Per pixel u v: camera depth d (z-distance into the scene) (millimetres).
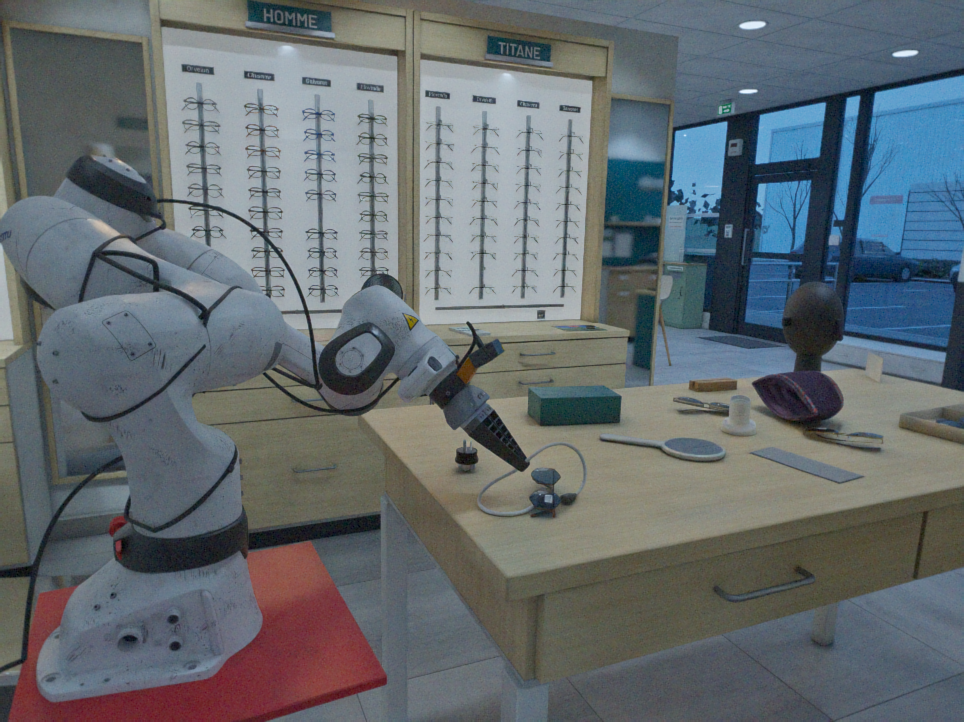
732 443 1304
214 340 673
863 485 1095
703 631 958
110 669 674
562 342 3053
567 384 3108
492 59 2955
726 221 9047
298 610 807
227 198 2751
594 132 3309
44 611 793
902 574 1122
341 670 699
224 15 2520
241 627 733
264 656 719
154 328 622
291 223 2868
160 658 688
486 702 1868
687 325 9489
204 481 684
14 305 2424
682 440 1281
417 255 2983
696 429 1393
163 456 658
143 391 619
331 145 2872
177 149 2646
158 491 670
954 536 1161
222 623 706
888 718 1840
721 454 1202
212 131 2637
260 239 2832
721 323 9245
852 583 1073
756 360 7175
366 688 684
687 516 959
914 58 5920
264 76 2713
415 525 1289
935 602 2437
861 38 5367
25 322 2507
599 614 874
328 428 2697
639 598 897
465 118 3081
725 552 915
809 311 1667
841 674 2022
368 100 2885
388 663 1533
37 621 773
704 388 1728
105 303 613
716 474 1131
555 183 3325
